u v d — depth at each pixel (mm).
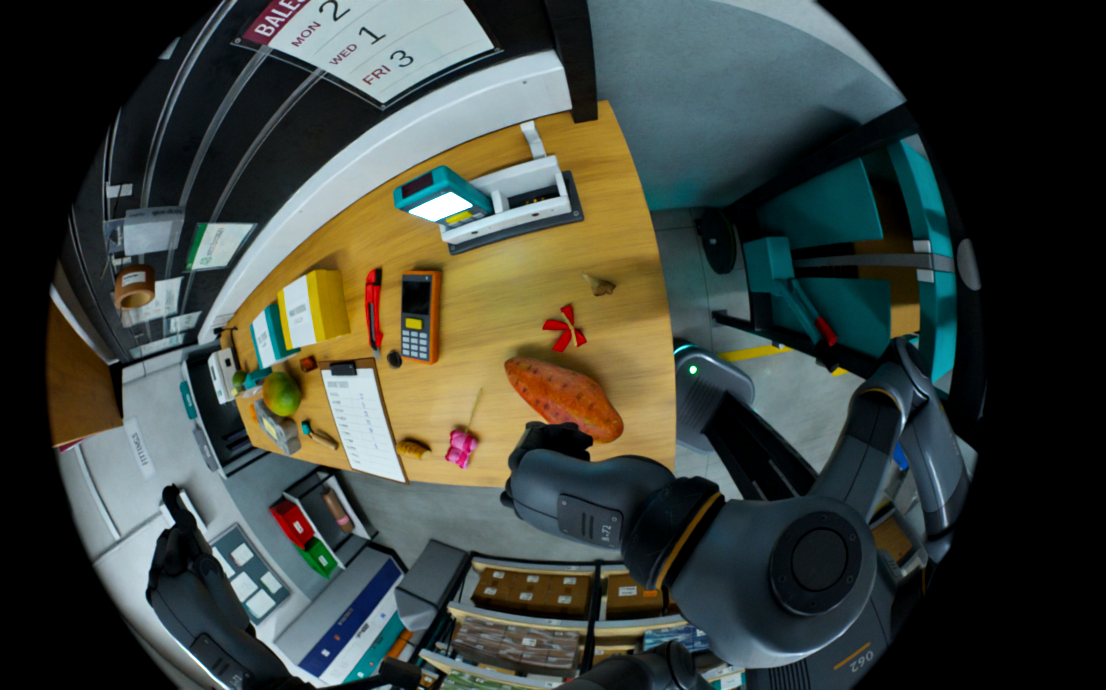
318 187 298
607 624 1077
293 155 216
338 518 2041
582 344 411
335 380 586
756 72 126
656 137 423
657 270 351
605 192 341
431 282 422
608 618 1216
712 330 1096
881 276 198
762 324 620
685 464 1291
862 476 67
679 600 72
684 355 947
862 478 66
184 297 347
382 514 2204
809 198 302
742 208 550
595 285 376
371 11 62
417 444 547
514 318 430
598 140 318
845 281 271
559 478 145
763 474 533
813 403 959
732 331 1063
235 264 401
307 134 193
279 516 1565
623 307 380
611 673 121
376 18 73
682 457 1287
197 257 265
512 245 401
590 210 355
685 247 1041
